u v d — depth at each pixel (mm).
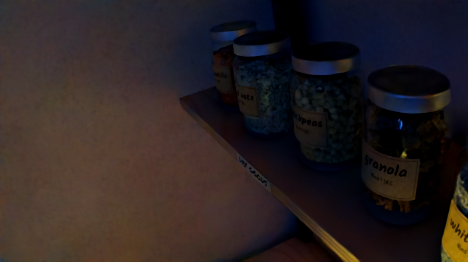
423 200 298
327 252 865
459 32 394
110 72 651
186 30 685
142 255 821
